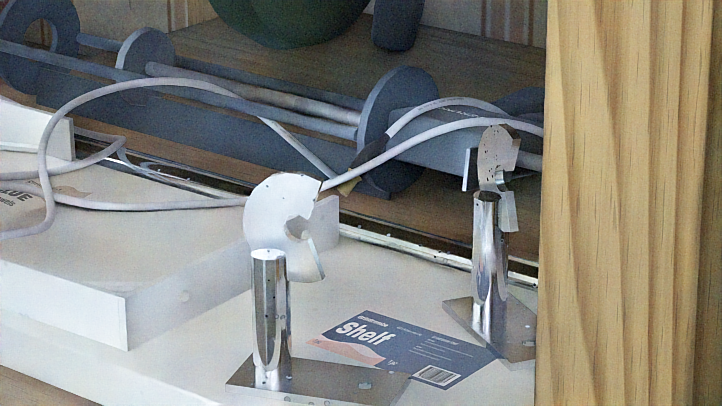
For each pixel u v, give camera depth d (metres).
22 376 0.646
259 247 0.584
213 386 0.598
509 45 1.046
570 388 0.475
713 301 0.455
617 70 0.438
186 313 0.645
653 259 0.447
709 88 0.427
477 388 0.596
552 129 0.455
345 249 0.709
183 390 0.596
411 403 0.586
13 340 0.645
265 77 0.882
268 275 0.582
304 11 1.004
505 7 1.087
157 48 0.893
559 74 0.449
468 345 0.626
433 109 0.795
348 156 0.821
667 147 0.435
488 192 0.632
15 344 0.645
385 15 0.991
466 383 0.599
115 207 0.746
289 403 0.586
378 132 0.786
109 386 0.618
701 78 0.425
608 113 0.443
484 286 0.640
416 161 0.781
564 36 0.444
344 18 1.037
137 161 0.809
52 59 0.889
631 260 0.451
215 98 0.826
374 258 0.700
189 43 1.052
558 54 0.447
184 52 1.035
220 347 0.626
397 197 0.814
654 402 0.459
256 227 0.582
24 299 0.648
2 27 0.915
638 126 0.439
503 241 0.635
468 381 0.601
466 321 0.638
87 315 0.630
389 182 0.801
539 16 1.074
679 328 0.448
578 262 0.461
